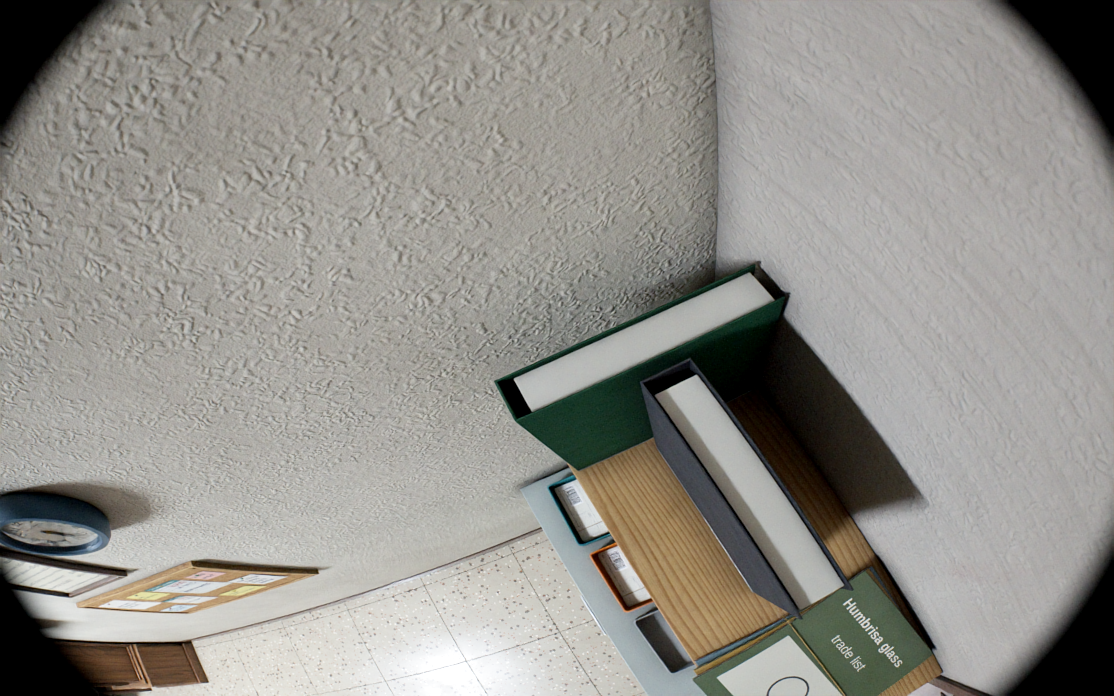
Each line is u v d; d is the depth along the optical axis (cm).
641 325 51.0
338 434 62.1
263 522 78.2
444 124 31.4
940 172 21.7
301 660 181.0
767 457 70.7
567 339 65.0
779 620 58.7
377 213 35.8
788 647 54.8
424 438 73.5
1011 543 28.2
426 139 31.9
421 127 30.9
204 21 17.4
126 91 18.2
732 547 54.8
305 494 74.4
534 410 49.3
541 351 64.9
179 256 30.1
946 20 14.0
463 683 167.3
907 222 27.0
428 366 57.2
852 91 23.8
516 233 44.3
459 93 29.6
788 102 30.2
